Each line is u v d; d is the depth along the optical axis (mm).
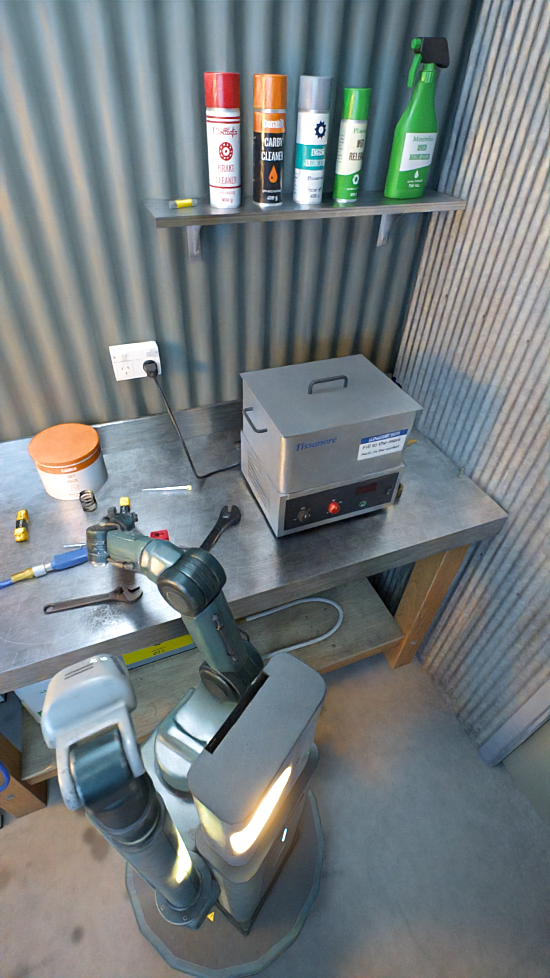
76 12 782
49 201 924
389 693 1755
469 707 1595
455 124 1100
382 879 1349
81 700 343
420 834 1432
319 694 579
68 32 787
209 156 897
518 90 942
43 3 757
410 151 1004
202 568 738
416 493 1258
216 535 1101
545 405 1050
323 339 1384
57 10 763
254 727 547
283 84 846
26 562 1043
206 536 1118
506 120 982
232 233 1089
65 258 998
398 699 1739
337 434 951
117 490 1228
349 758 1584
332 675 1800
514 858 1395
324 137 926
